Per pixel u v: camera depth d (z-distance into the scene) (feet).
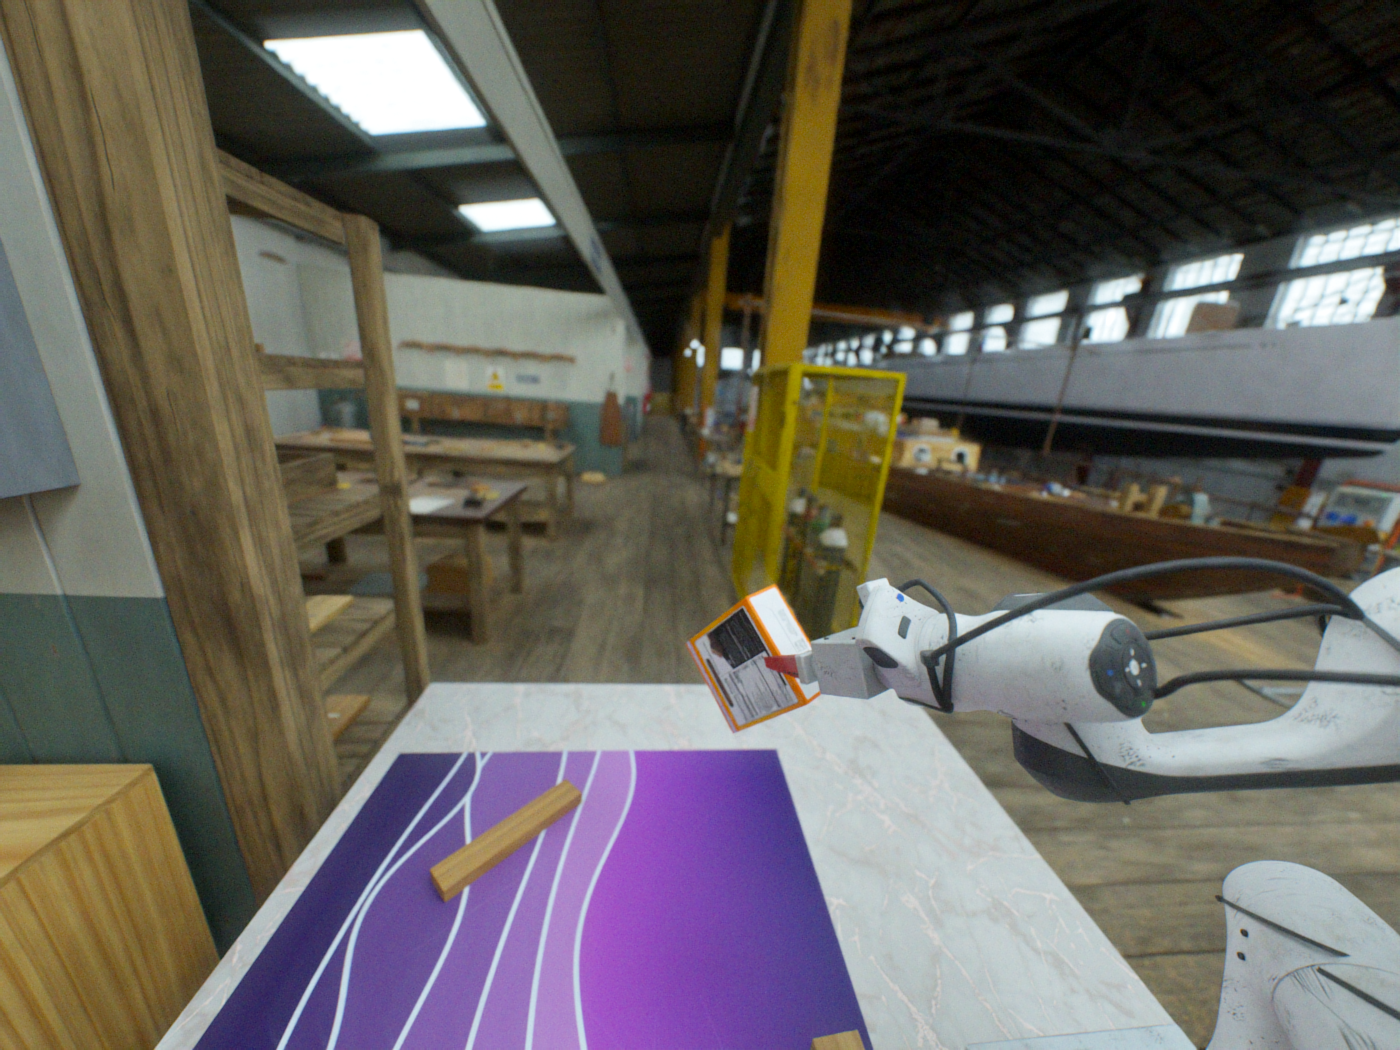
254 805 2.922
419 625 5.061
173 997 2.843
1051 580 15.833
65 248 1.985
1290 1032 1.246
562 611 10.918
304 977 2.042
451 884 2.377
